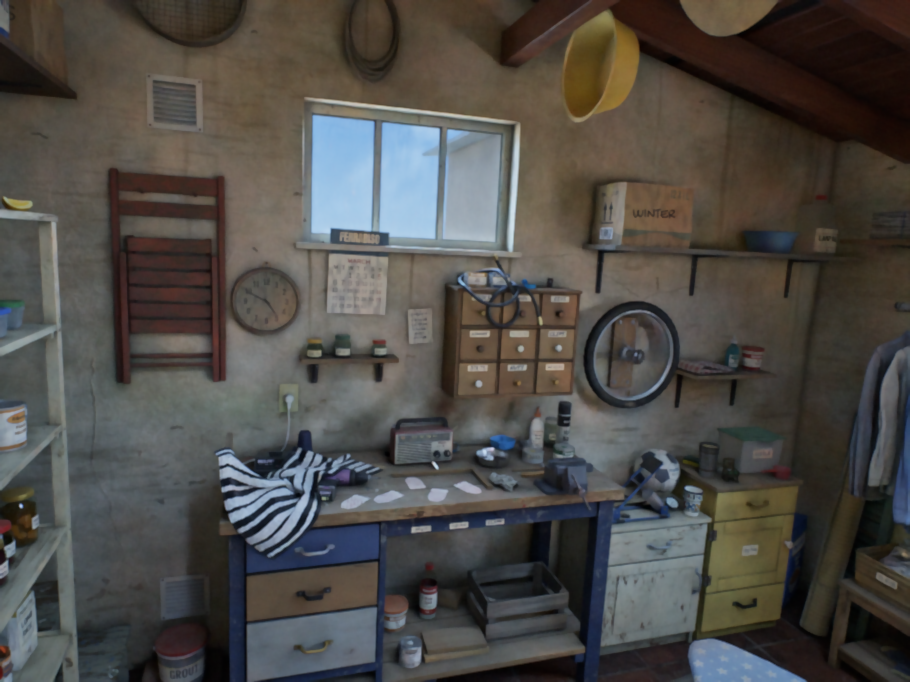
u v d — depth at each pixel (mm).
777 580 2893
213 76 2210
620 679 2544
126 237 2211
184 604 2482
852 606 2913
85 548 2340
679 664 2655
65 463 1882
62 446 1863
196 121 2216
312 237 2496
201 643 2316
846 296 3042
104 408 2281
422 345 2611
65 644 1904
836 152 3094
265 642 2006
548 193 2670
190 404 2369
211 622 2532
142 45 2130
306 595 1989
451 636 2396
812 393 3229
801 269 3155
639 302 2770
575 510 2315
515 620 2456
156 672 2389
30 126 2071
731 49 2351
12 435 1611
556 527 2963
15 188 2087
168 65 2163
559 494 2224
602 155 2717
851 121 2577
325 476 2161
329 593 2045
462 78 2478
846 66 2356
